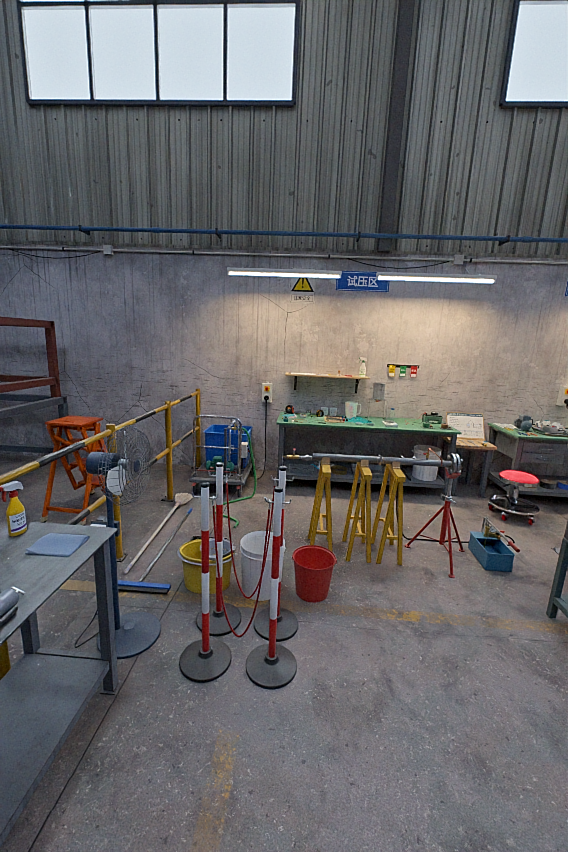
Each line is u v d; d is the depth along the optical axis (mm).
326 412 4603
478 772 1510
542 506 4153
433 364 4522
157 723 1649
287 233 4172
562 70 3857
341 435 4787
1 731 1417
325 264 4340
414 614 2389
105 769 1466
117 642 2037
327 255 4321
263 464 4943
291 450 4875
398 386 4606
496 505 3781
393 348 4514
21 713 1487
